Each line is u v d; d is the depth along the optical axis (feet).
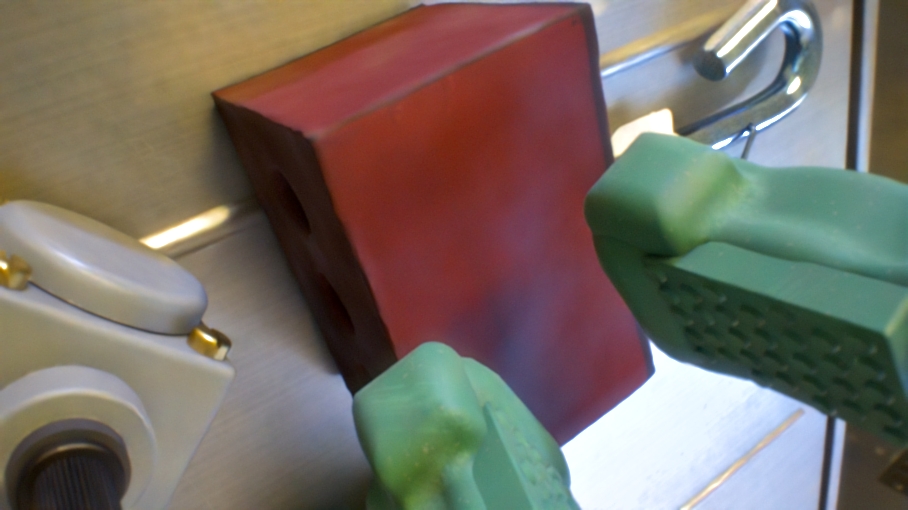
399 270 0.333
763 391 0.911
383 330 0.344
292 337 0.513
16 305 0.279
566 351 0.415
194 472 0.501
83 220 0.377
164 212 0.438
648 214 0.266
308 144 0.295
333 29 0.463
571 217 0.386
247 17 0.432
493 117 0.337
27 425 0.267
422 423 0.258
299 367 0.523
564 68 0.352
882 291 0.208
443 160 0.329
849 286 0.216
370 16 0.475
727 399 0.867
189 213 0.447
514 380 0.397
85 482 0.253
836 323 0.212
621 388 0.449
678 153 0.274
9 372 0.285
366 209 0.315
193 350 0.336
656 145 0.282
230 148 0.449
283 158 0.348
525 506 0.231
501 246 0.365
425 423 0.257
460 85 0.323
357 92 0.328
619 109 0.625
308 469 0.554
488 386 0.280
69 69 0.388
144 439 0.295
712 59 0.629
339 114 0.305
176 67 0.418
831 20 0.763
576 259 0.398
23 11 0.367
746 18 0.633
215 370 0.335
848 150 0.875
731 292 0.247
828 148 0.831
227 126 0.427
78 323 0.295
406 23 0.438
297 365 0.522
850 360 0.222
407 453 0.257
